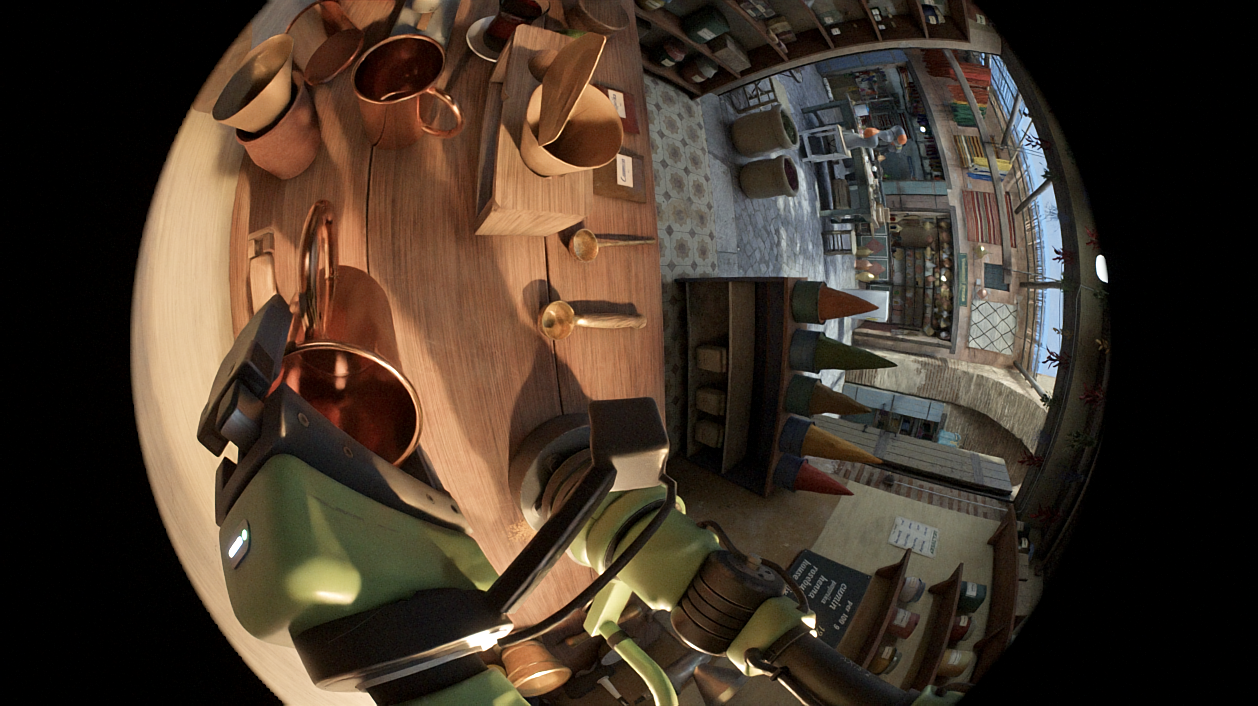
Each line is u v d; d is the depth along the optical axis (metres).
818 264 3.240
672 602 0.191
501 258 0.312
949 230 3.850
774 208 2.353
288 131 0.088
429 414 0.282
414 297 0.260
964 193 2.520
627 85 0.369
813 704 0.052
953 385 3.139
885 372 4.384
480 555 0.088
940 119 2.312
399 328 0.254
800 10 0.650
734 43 1.026
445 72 0.217
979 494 0.683
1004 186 1.582
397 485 0.073
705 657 0.435
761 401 1.870
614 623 0.291
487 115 0.256
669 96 1.466
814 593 0.712
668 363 1.713
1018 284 1.881
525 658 0.306
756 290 1.773
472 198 0.279
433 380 0.282
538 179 0.222
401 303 0.252
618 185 0.370
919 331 4.752
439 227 0.264
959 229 2.905
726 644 0.139
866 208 2.653
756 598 0.150
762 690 0.404
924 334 4.433
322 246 0.188
